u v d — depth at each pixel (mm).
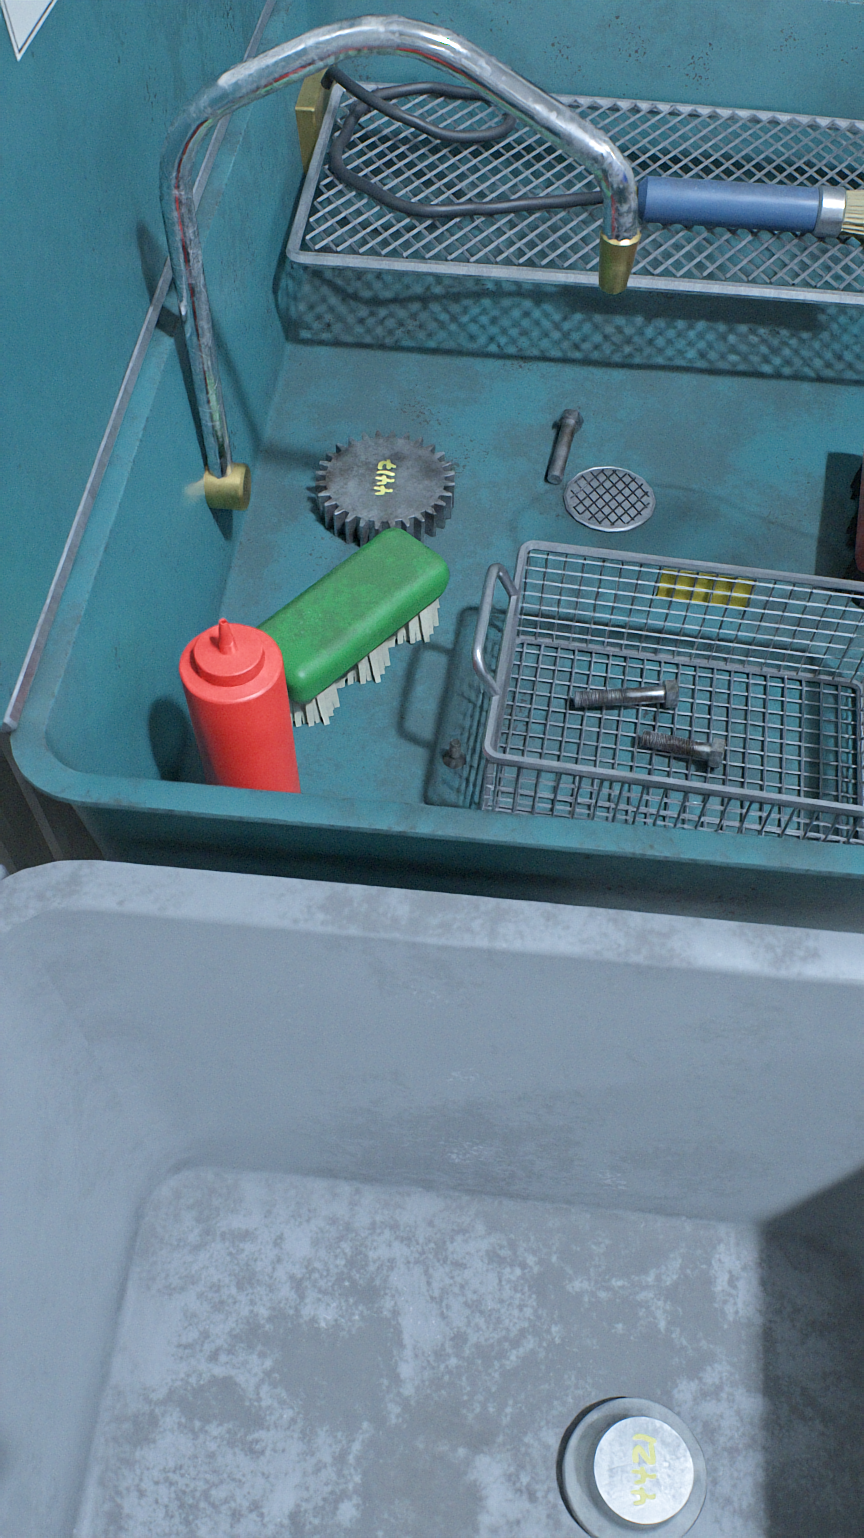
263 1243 804
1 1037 590
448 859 614
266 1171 824
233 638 650
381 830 569
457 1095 701
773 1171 737
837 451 988
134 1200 793
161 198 672
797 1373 764
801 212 934
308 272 1106
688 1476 698
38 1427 656
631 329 1068
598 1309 784
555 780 817
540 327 1069
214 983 625
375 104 1001
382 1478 732
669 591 816
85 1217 711
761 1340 775
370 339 1059
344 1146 778
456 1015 625
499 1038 640
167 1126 774
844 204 927
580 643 873
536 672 866
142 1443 741
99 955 613
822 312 1083
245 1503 724
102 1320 747
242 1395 756
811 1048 612
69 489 643
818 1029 597
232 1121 765
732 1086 655
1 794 899
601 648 871
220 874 589
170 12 745
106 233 672
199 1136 789
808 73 1062
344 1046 667
